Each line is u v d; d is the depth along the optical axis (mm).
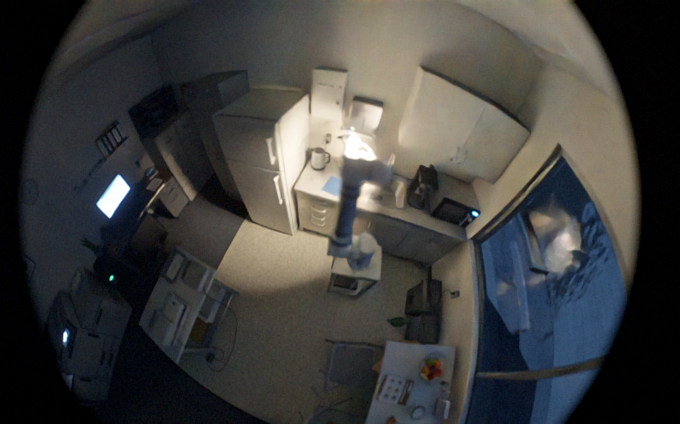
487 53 745
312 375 1446
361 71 1286
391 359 1049
